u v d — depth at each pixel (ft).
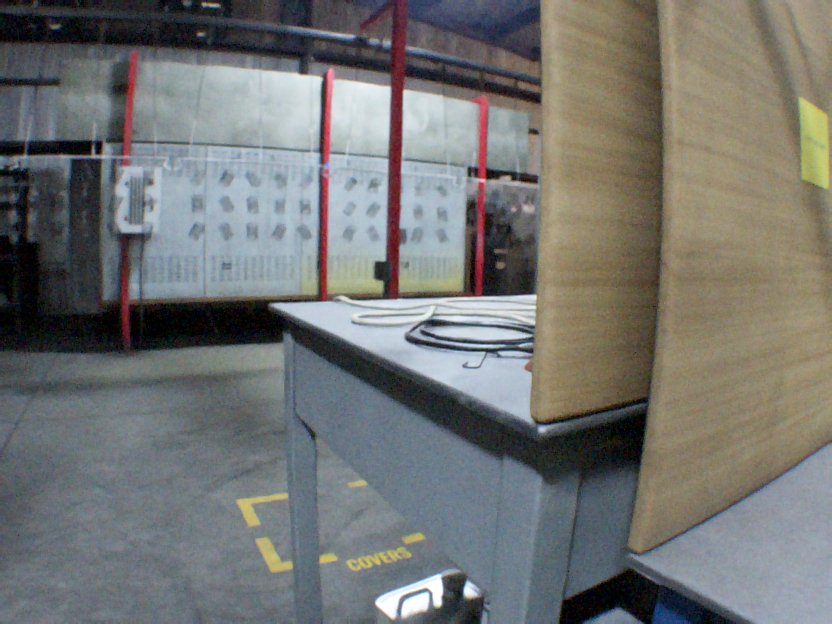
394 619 2.541
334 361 2.394
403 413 1.823
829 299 1.517
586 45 1.034
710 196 1.082
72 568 4.559
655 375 1.088
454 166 19.478
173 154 14.780
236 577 4.912
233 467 7.635
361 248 18.003
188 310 23.591
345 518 6.340
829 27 1.429
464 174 19.621
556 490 1.226
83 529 5.348
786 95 1.260
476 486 1.453
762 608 0.863
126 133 13.845
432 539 1.674
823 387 1.573
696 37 1.026
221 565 5.094
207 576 4.862
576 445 1.240
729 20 1.094
